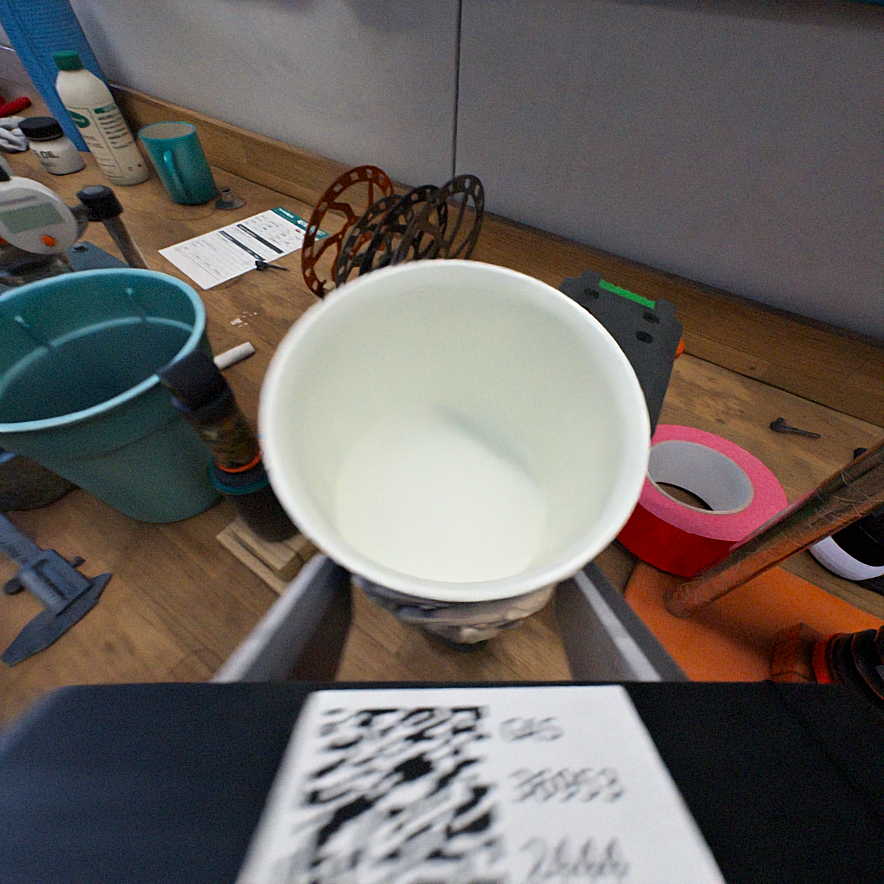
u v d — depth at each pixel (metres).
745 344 0.481
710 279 0.477
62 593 0.332
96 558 0.353
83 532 0.367
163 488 0.330
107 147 0.727
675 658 0.302
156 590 0.338
